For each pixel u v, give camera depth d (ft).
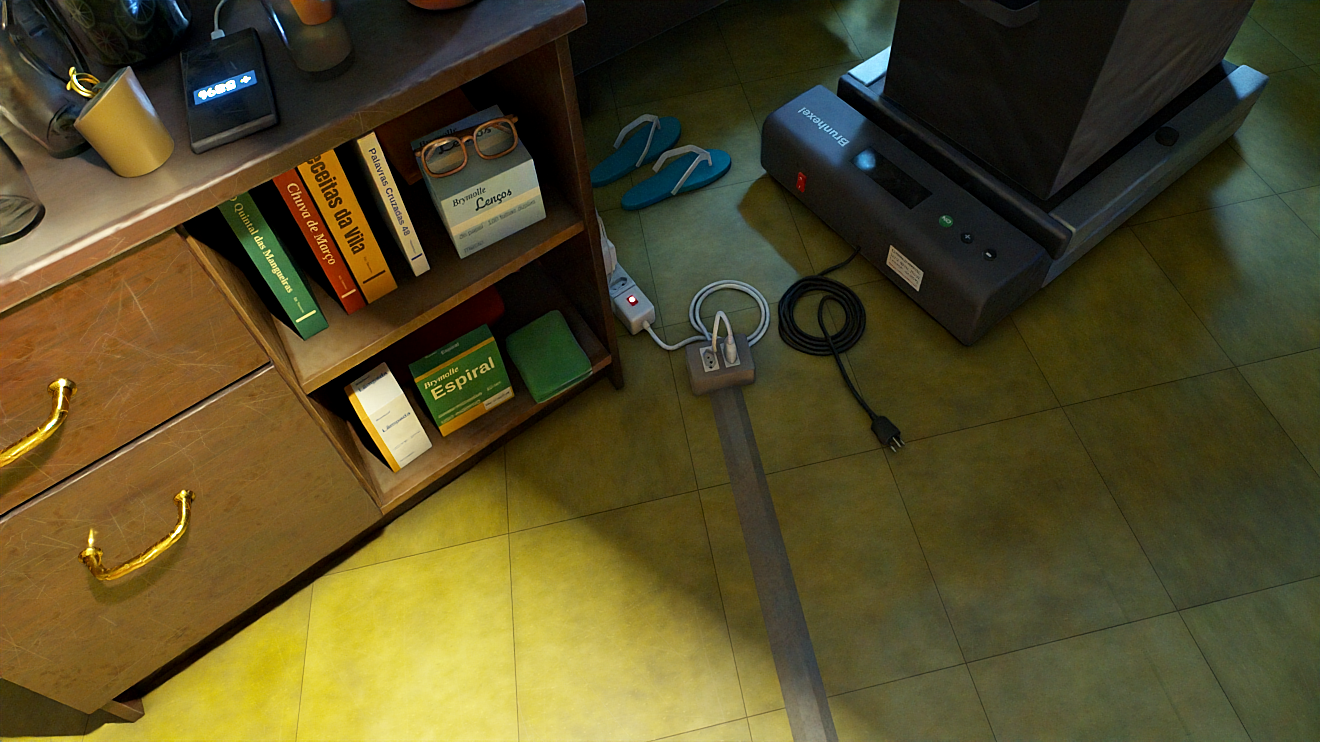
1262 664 2.947
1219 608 3.079
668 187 4.736
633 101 5.363
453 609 3.333
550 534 3.501
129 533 2.513
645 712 3.025
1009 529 3.340
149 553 2.437
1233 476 3.399
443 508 3.623
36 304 1.923
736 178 4.809
